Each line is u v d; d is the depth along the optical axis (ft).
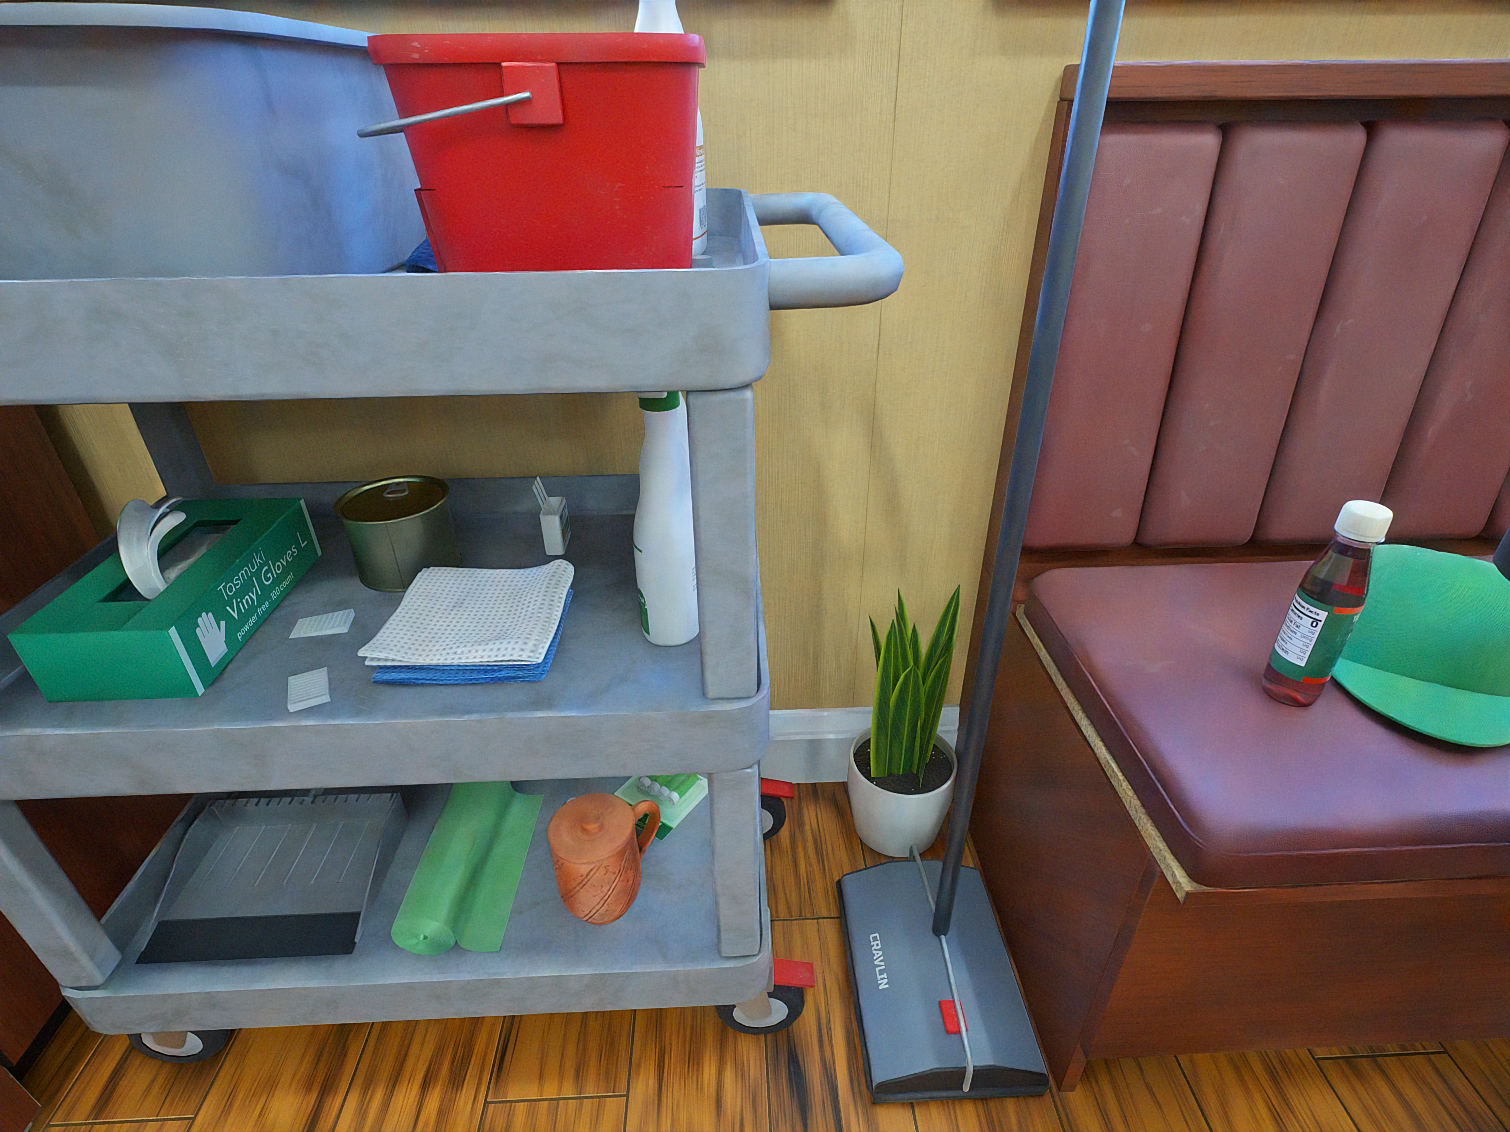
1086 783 2.505
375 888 2.774
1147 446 2.857
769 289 1.461
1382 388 2.794
